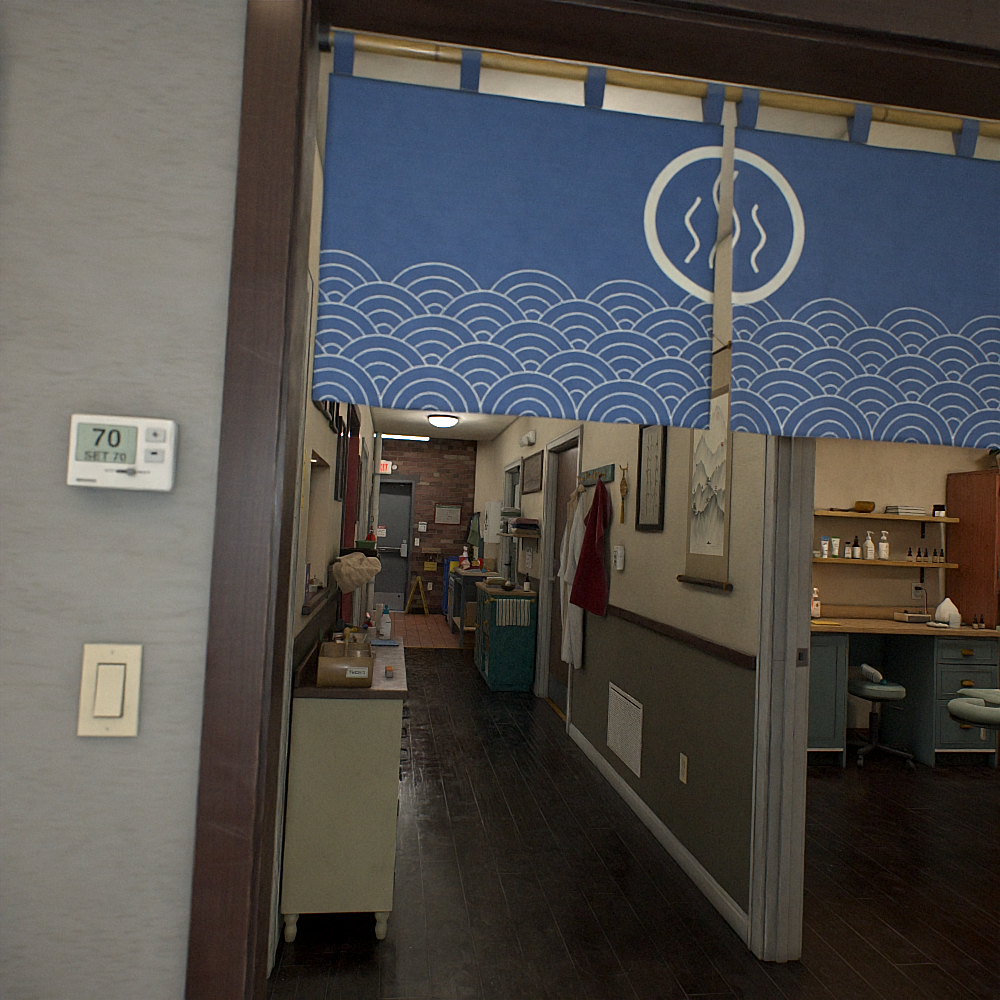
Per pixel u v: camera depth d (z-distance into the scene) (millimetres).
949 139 1751
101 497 923
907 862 3186
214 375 947
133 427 906
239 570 928
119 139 941
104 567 920
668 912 2662
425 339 1054
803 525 2453
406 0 1043
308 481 2620
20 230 920
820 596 5084
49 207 926
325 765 2379
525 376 1065
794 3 1062
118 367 931
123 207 939
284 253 950
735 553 2730
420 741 4651
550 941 2436
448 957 2318
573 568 4729
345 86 1044
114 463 901
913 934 2589
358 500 6187
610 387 1087
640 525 3736
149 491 931
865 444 5175
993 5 1110
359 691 2391
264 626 930
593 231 1091
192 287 948
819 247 1136
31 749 901
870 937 2556
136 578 925
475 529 10839
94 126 937
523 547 7138
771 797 2403
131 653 916
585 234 1088
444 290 1059
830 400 1126
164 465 910
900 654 4945
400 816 3430
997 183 1190
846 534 5129
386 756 2408
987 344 1176
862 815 3722
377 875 2390
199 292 949
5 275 916
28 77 928
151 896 914
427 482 11665
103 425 901
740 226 1122
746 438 2691
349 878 2377
